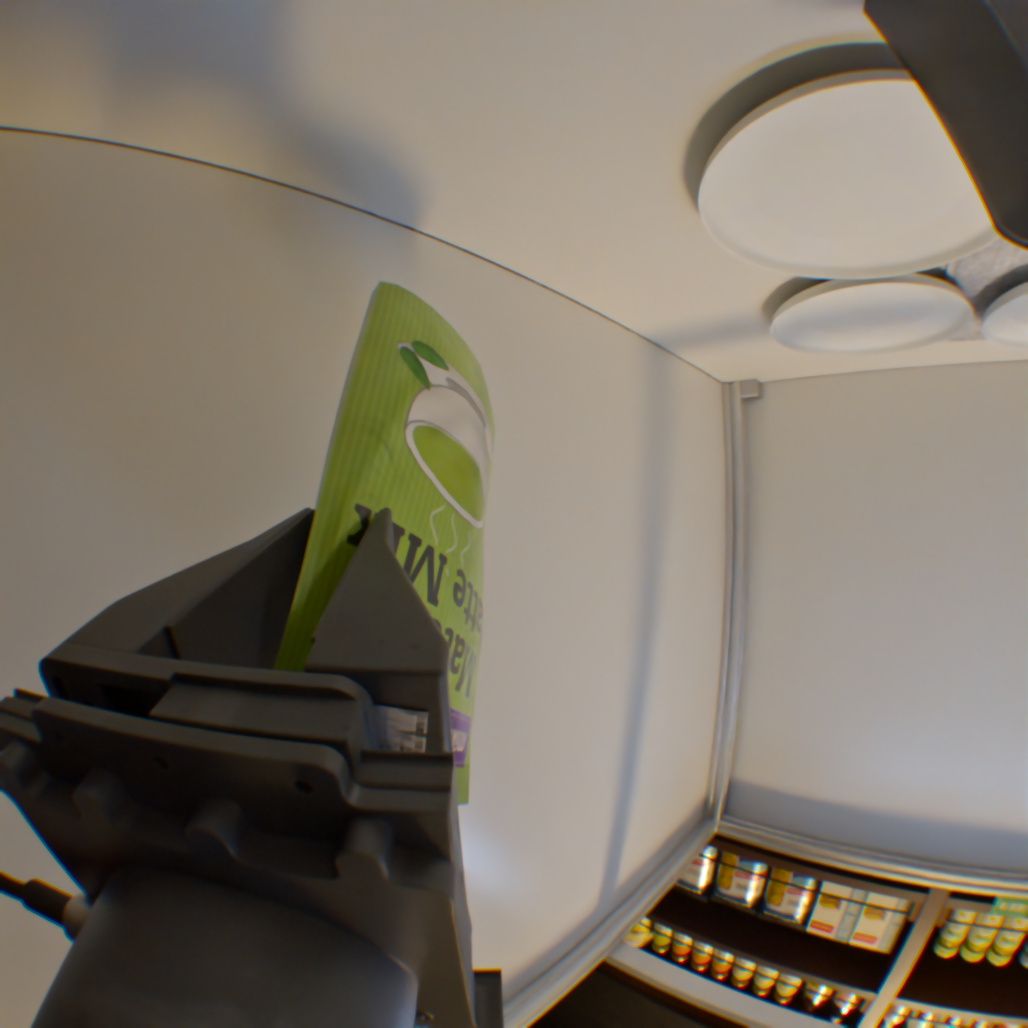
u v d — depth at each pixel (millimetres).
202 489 220
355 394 149
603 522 478
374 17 128
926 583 538
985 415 471
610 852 513
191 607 76
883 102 137
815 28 115
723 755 724
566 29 141
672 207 277
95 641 60
